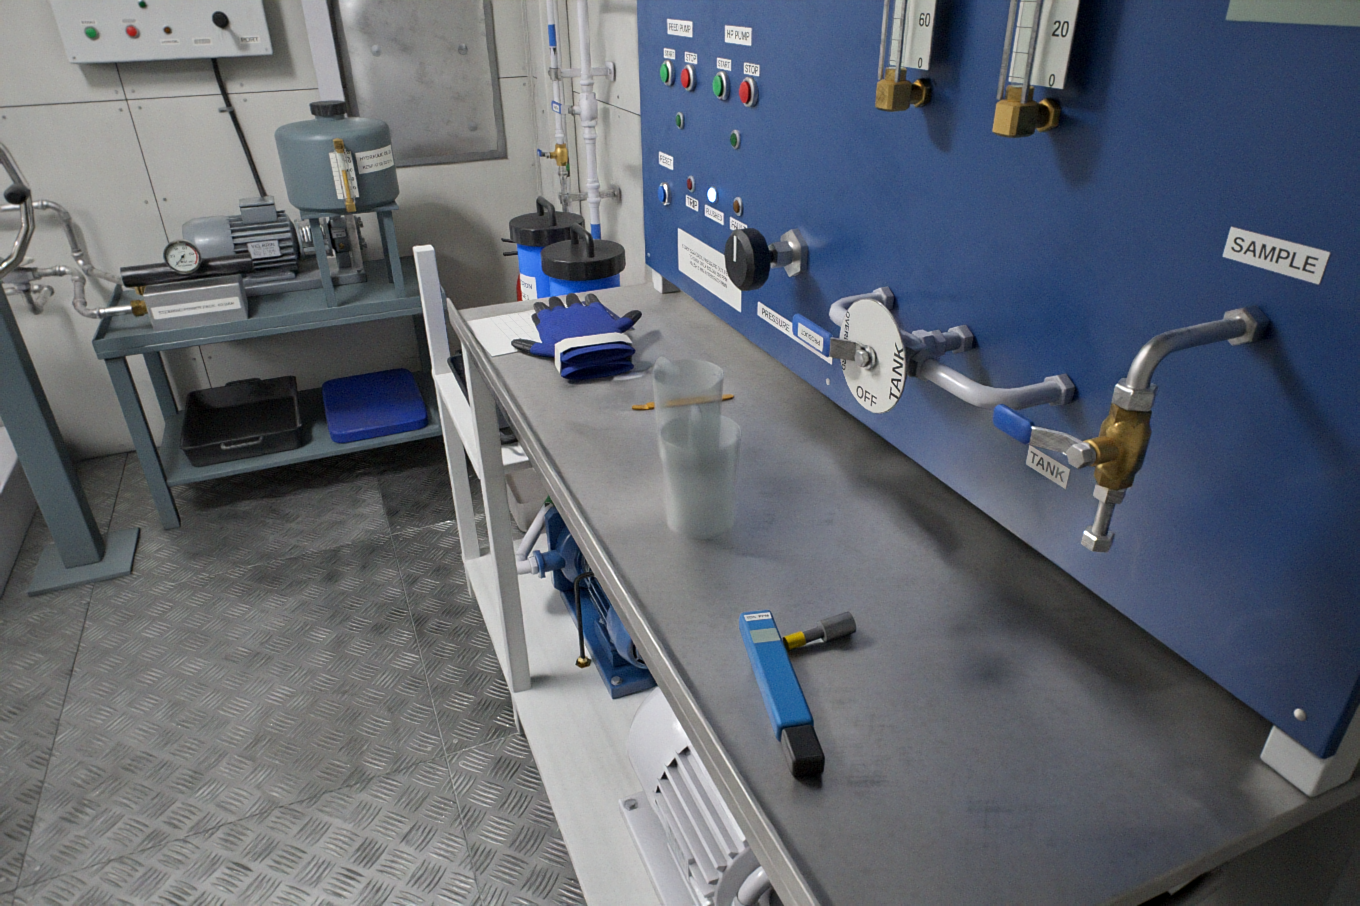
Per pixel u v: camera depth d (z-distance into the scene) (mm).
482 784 1676
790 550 803
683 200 1246
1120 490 525
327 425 2704
